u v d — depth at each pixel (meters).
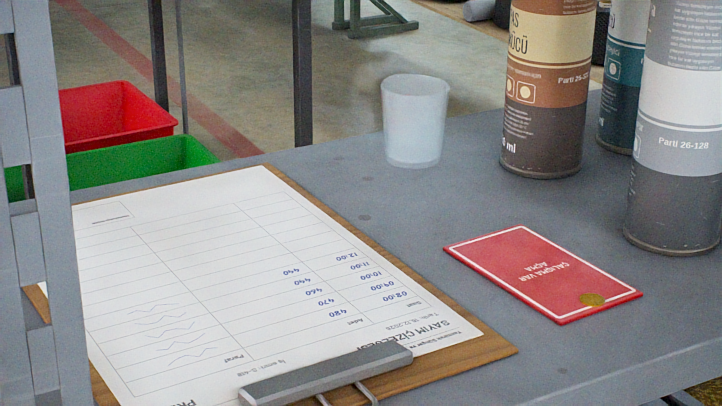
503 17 3.435
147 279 0.723
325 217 0.808
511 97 0.874
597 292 0.712
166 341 0.654
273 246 0.766
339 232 0.786
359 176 0.887
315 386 0.599
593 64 3.155
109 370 0.626
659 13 0.714
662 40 0.716
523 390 0.618
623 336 0.670
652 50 0.727
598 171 0.899
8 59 1.980
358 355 0.626
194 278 0.724
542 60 0.844
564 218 0.819
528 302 0.701
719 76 0.711
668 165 0.740
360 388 0.607
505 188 0.867
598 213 0.827
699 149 0.731
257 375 0.623
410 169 0.900
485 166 0.907
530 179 0.883
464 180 0.881
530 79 0.854
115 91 3.025
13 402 0.451
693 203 0.747
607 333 0.673
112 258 0.749
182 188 0.854
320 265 0.741
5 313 0.435
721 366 0.681
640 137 0.754
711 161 0.736
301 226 0.795
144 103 2.901
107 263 0.742
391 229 0.800
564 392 0.619
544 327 0.679
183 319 0.677
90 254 0.754
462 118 1.008
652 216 0.760
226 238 0.777
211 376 0.621
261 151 3.211
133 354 0.642
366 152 0.933
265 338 0.658
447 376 0.628
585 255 0.765
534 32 0.838
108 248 0.762
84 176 2.576
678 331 0.676
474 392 0.616
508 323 0.683
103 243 0.769
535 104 0.860
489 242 0.776
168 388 0.611
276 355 0.641
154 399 0.601
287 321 0.676
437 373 0.627
